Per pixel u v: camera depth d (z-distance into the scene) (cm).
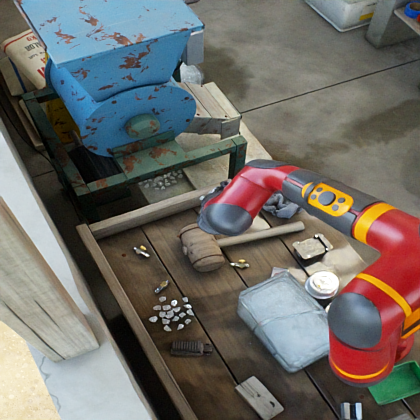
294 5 347.6
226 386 151.9
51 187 273.7
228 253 173.4
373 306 86.0
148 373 226.7
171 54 156.1
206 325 161.0
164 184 231.4
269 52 325.1
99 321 119.9
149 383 224.6
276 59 322.1
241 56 323.0
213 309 163.6
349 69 318.8
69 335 99.8
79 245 257.1
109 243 174.6
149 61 155.2
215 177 233.5
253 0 349.5
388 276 88.2
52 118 218.6
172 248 174.0
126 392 109.5
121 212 266.7
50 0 151.3
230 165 209.5
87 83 153.6
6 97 304.2
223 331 160.2
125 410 107.5
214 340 158.7
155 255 172.6
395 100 306.8
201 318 162.1
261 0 349.6
